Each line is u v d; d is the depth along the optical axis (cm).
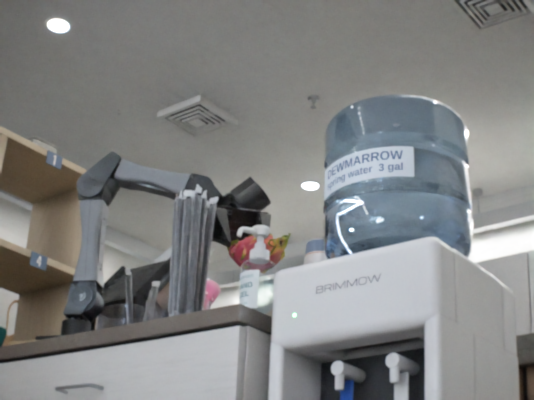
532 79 429.1
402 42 408.4
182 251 162.9
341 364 138.7
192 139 506.7
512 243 531.8
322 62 427.9
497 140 488.6
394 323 129.7
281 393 138.9
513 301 150.2
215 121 477.0
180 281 160.7
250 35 410.2
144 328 155.4
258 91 455.6
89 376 161.7
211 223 169.2
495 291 144.5
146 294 255.3
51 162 227.6
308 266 143.9
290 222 609.3
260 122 485.1
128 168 198.9
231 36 411.7
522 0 371.4
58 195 249.1
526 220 520.8
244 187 194.1
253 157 523.5
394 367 132.6
